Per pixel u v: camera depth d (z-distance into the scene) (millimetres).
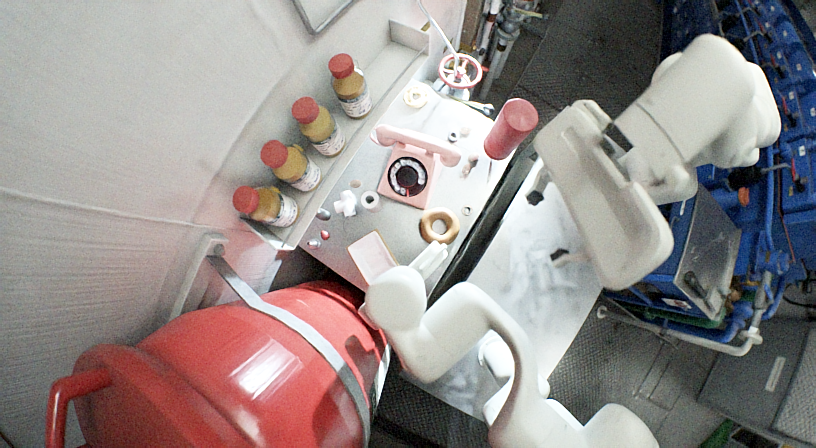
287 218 461
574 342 1472
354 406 335
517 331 270
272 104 369
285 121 423
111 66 124
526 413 223
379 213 715
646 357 1424
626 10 1817
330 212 719
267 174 460
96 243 180
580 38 1754
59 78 78
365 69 548
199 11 174
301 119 372
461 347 288
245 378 226
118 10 98
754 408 678
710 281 670
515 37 1041
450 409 1444
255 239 533
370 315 298
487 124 740
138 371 136
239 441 153
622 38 1760
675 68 135
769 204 495
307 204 465
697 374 1358
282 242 488
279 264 711
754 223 624
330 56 419
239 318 309
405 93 748
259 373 244
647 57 1734
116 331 235
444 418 1436
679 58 133
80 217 150
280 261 708
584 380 1432
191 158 279
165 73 184
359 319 587
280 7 261
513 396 243
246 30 243
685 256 689
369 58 532
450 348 286
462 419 1431
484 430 1414
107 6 86
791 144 410
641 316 1563
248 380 227
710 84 110
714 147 150
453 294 313
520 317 795
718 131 124
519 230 829
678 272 683
